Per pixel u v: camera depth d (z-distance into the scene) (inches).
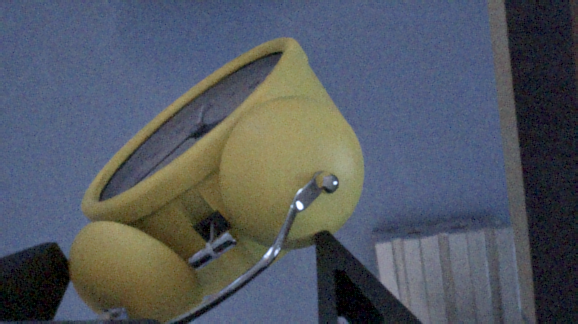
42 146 18.21
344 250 5.10
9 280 4.82
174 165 5.57
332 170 5.25
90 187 7.76
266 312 17.92
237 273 6.37
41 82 17.83
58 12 17.33
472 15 15.36
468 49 15.53
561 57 43.33
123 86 17.39
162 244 5.61
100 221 5.79
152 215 5.94
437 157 16.19
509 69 44.12
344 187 5.38
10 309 4.81
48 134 18.10
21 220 18.82
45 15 17.42
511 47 43.81
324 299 4.58
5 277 4.77
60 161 18.20
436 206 16.43
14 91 18.04
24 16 17.54
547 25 43.10
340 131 5.38
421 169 16.32
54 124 18.01
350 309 5.14
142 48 17.08
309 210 5.18
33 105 18.02
